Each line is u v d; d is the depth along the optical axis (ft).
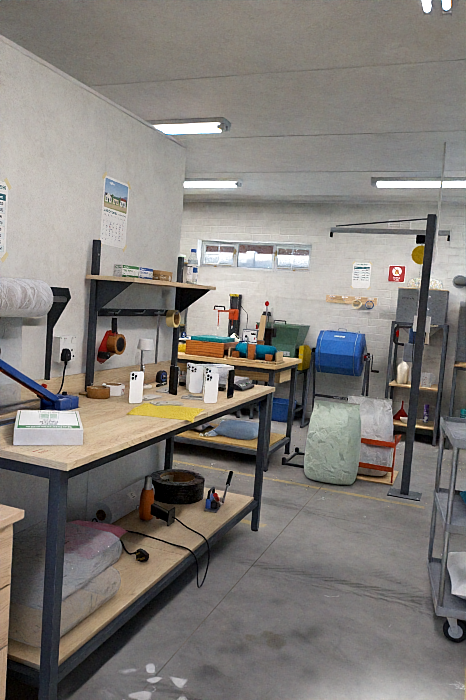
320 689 7.205
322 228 23.663
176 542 9.486
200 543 9.564
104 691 6.885
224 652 7.812
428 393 22.489
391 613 9.130
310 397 24.162
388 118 12.873
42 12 9.051
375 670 7.663
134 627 8.238
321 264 23.744
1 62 7.590
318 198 23.246
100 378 10.131
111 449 6.448
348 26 8.776
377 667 7.731
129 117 10.388
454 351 22.084
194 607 8.882
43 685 6.016
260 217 24.578
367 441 15.990
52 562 5.903
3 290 7.129
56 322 8.662
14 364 8.341
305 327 23.162
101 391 9.147
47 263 8.775
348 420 15.413
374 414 16.339
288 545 11.395
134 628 8.214
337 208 23.410
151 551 9.090
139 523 10.150
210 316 25.602
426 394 22.517
